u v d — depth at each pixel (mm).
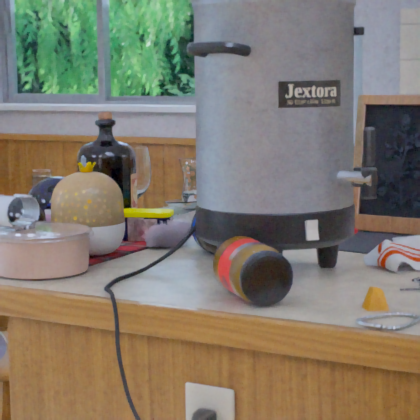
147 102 4050
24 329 1481
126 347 1394
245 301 1361
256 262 1306
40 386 1478
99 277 1529
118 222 1669
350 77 1472
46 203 1800
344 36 1446
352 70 1481
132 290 1437
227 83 1431
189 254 1706
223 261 1367
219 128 1449
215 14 1433
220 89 1441
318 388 1256
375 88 3484
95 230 1644
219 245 1483
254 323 1270
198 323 1311
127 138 3975
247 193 1437
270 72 1407
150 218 1810
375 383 1217
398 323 1235
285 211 1431
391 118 1878
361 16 3479
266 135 1419
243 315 1283
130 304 1362
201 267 1594
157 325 1343
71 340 1440
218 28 1432
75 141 4106
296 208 1433
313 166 1432
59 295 1420
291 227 1433
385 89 3467
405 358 1176
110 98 4178
